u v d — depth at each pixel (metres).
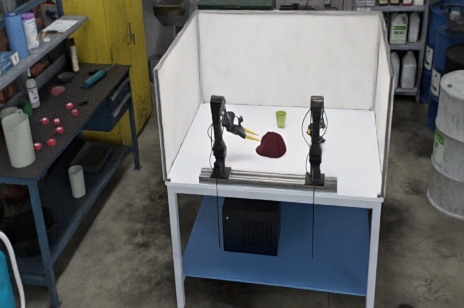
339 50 4.112
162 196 5.154
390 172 5.292
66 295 4.161
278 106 4.367
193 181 3.543
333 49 4.114
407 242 4.454
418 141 5.739
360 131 3.968
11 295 3.718
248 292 4.078
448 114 4.471
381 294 4.003
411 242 4.452
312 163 3.347
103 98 4.612
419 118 6.144
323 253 3.996
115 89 4.918
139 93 6.040
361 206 3.352
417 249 4.381
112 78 4.952
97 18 5.173
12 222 4.367
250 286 4.127
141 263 4.403
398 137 5.827
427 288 4.035
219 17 4.198
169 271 4.308
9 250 3.587
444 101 4.498
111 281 4.254
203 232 4.262
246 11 4.113
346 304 3.938
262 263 3.939
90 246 4.613
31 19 4.338
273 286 4.116
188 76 4.079
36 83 4.790
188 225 4.772
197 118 4.268
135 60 5.884
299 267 3.887
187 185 3.535
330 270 3.848
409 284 4.074
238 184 3.470
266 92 4.347
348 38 4.062
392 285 4.072
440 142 4.617
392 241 4.472
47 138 4.083
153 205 5.043
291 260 3.950
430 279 4.108
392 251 4.374
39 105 4.545
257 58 4.259
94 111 4.516
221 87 4.415
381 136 3.600
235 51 4.273
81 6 5.163
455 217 4.676
